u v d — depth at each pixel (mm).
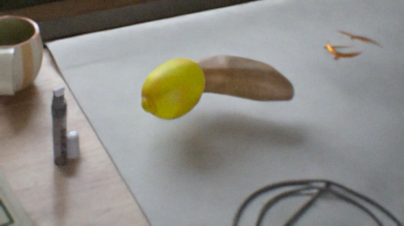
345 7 1425
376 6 1426
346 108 1177
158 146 1088
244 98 1127
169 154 1074
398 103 1192
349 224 972
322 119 1152
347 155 1085
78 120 1136
